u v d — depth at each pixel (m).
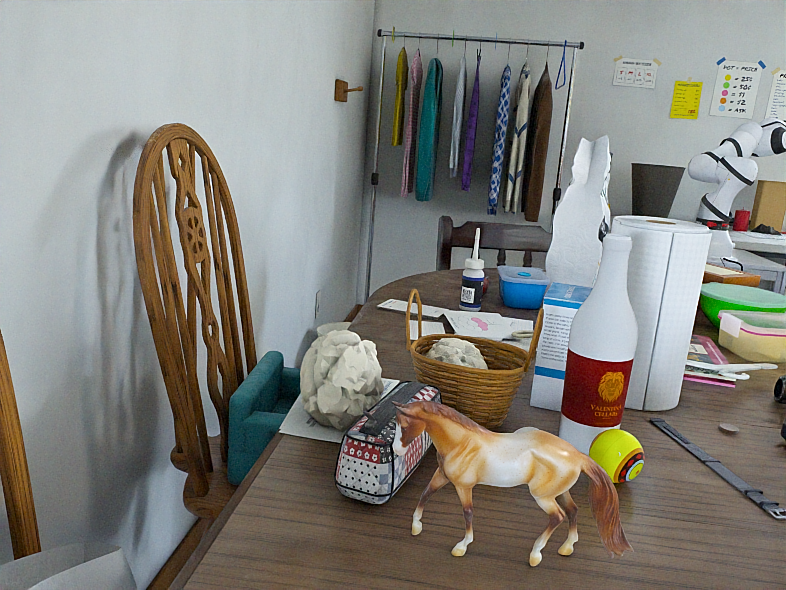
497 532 0.701
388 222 4.013
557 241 1.690
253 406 1.297
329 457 0.830
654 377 1.035
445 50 3.753
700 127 3.673
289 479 0.772
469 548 0.671
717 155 2.680
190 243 1.333
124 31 1.239
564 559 0.665
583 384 0.855
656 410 1.049
